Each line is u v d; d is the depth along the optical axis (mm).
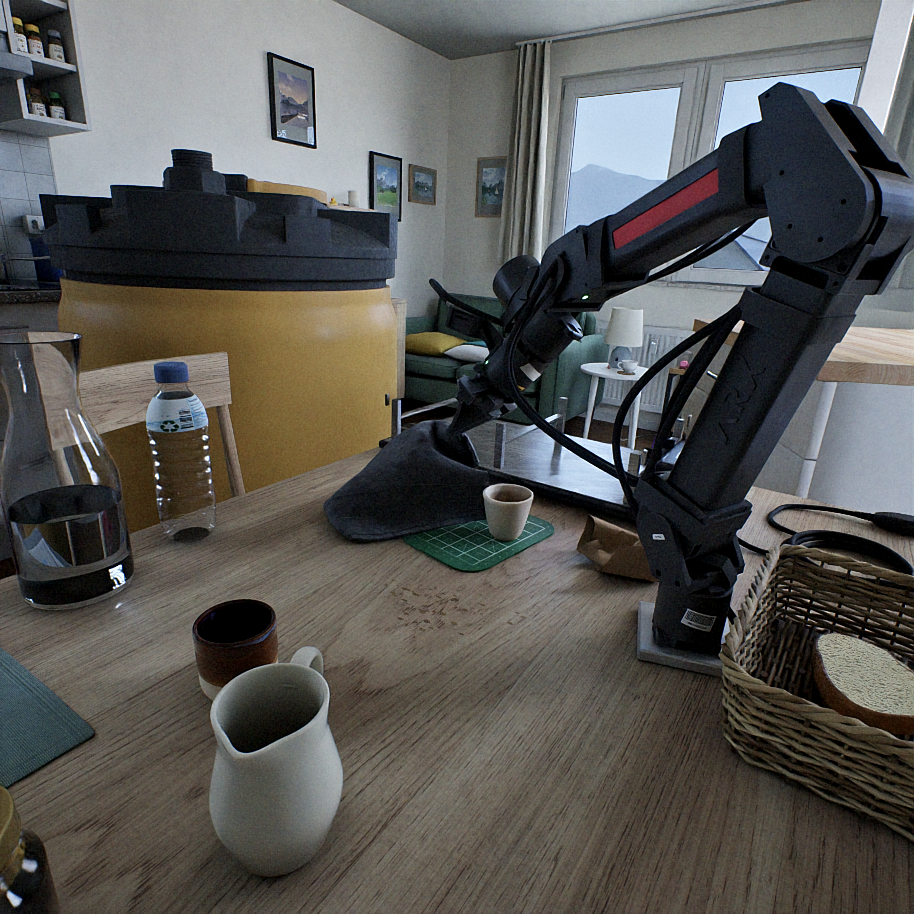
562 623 563
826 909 322
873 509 1158
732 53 3195
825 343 400
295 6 3049
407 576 632
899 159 382
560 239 567
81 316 1409
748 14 3112
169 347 1356
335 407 1560
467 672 491
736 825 368
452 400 1116
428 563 661
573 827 362
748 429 431
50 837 341
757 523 804
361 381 1614
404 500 724
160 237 1278
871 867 346
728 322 417
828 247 352
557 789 387
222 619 472
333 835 350
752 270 3442
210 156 1340
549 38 3606
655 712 457
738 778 402
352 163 3602
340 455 1615
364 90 3552
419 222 4244
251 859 308
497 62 3945
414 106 3937
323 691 326
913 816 348
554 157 3926
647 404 3848
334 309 1502
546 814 369
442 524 740
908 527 782
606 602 601
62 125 2032
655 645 519
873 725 393
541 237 3983
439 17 3388
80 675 467
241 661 429
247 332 1379
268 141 3094
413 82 3879
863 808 367
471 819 364
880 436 1110
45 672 469
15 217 2261
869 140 379
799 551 566
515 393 579
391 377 1786
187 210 1264
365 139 3645
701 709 463
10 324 1843
